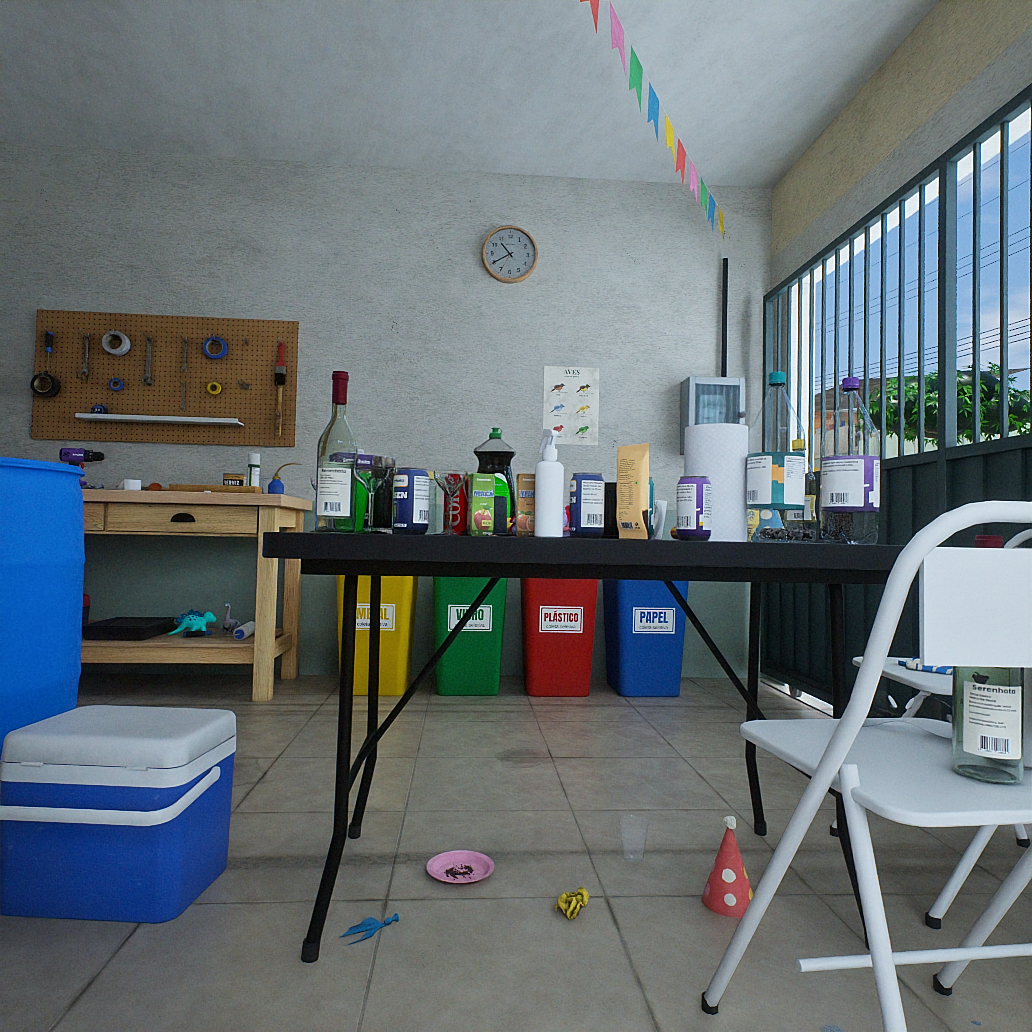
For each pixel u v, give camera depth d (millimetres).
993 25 2271
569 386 3765
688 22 2661
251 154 3655
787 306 3475
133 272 3628
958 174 2577
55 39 2842
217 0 2608
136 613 3568
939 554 716
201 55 2909
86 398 3567
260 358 3635
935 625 713
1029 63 2120
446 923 1337
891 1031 746
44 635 1797
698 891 1479
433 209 3750
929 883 1543
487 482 1332
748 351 3844
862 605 2762
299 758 2283
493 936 1297
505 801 1950
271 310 3671
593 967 1212
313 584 3634
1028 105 2028
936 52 2543
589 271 3798
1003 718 846
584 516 1286
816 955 1264
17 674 1735
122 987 1138
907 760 933
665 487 3784
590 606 3226
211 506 3044
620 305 3803
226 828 1522
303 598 3628
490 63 2911
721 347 3834
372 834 1721
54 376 3560
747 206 3874
